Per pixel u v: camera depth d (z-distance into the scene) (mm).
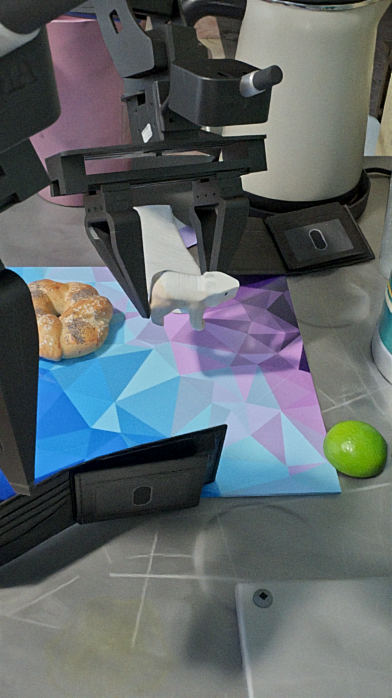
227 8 649
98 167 721
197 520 447
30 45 119
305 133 663
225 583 413
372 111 2890
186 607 401
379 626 385
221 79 359
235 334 586
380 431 510
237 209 474
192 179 470
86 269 653
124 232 438
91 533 437
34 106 125
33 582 410
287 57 629
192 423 507
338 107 656
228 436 498
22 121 124
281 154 678
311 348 579
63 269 651
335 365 564
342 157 690
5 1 96
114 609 399
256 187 707
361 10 618
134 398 524
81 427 501
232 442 494
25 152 227
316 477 472
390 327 533
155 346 571
